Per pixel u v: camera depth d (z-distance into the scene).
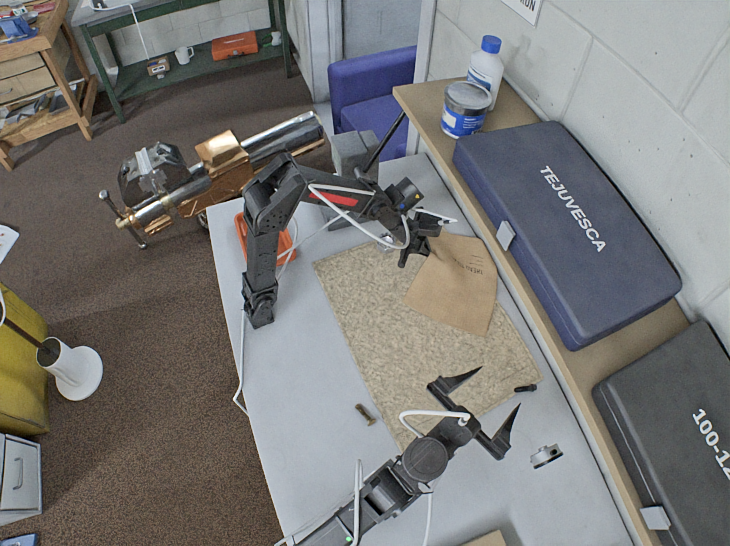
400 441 0.880
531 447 0.873
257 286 0.885
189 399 1.788
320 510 0.800
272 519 1.531
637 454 0.400
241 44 2.878
